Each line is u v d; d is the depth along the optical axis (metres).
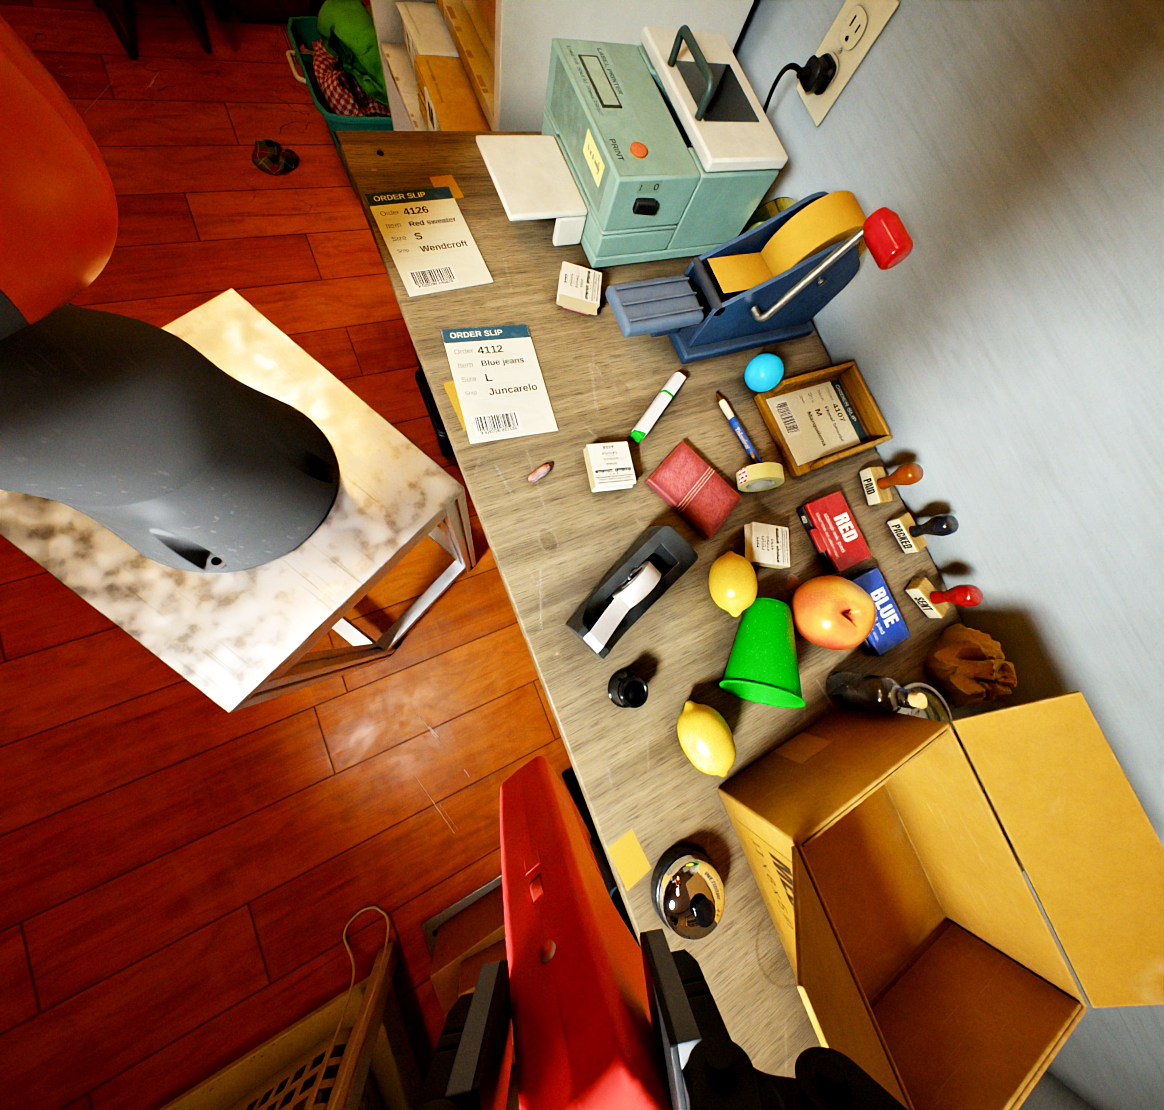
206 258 1.255
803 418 0.554
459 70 0.921
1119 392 0.391
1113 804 0.346
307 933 0.970
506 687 1.208
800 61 0.539
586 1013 0.094
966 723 0.376
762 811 0.363
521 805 0.183
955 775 0.388
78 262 0.213
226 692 0.442
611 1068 0.083
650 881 0.387
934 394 0.527
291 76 1.475
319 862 1.005
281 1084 0.838
